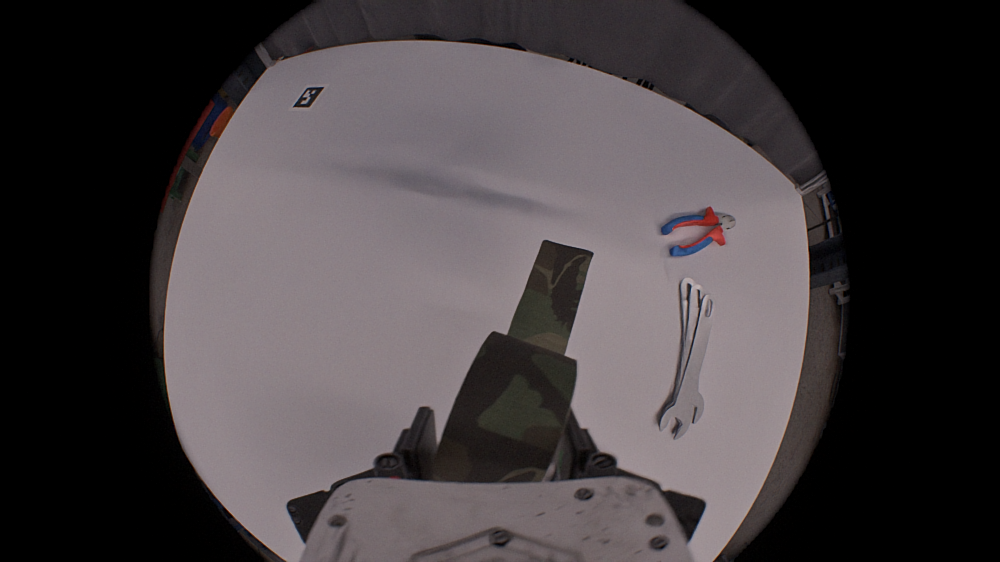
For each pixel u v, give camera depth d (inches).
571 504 2.74
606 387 17.31
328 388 17.17
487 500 2.85
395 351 17.47
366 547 2.02
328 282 17.88
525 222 18.33
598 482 3.06
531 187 18.58
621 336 17.64
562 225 18.33
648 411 17.14
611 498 2.76
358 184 18.60
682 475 16.59
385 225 18.28
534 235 18.25
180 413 16.28
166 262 53.62
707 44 11.70
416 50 20.10
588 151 18.93
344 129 19.14
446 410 17.13
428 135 19.00
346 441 16.81
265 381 17.12
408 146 18.90
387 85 19.60
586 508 2.66
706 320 17.10
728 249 18.32
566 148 18.93
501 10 16.16
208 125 53.01
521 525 2.47
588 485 3.02
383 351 17.46
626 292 17.92
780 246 18.46
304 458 16.58
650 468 16.70
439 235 18.22
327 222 18.31
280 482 16.25
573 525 2.43
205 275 17.91
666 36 13.87
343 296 17.80
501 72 19.71
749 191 18.92
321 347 17.44
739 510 15.91
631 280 18.00
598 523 2.42
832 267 33.26
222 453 16.21
